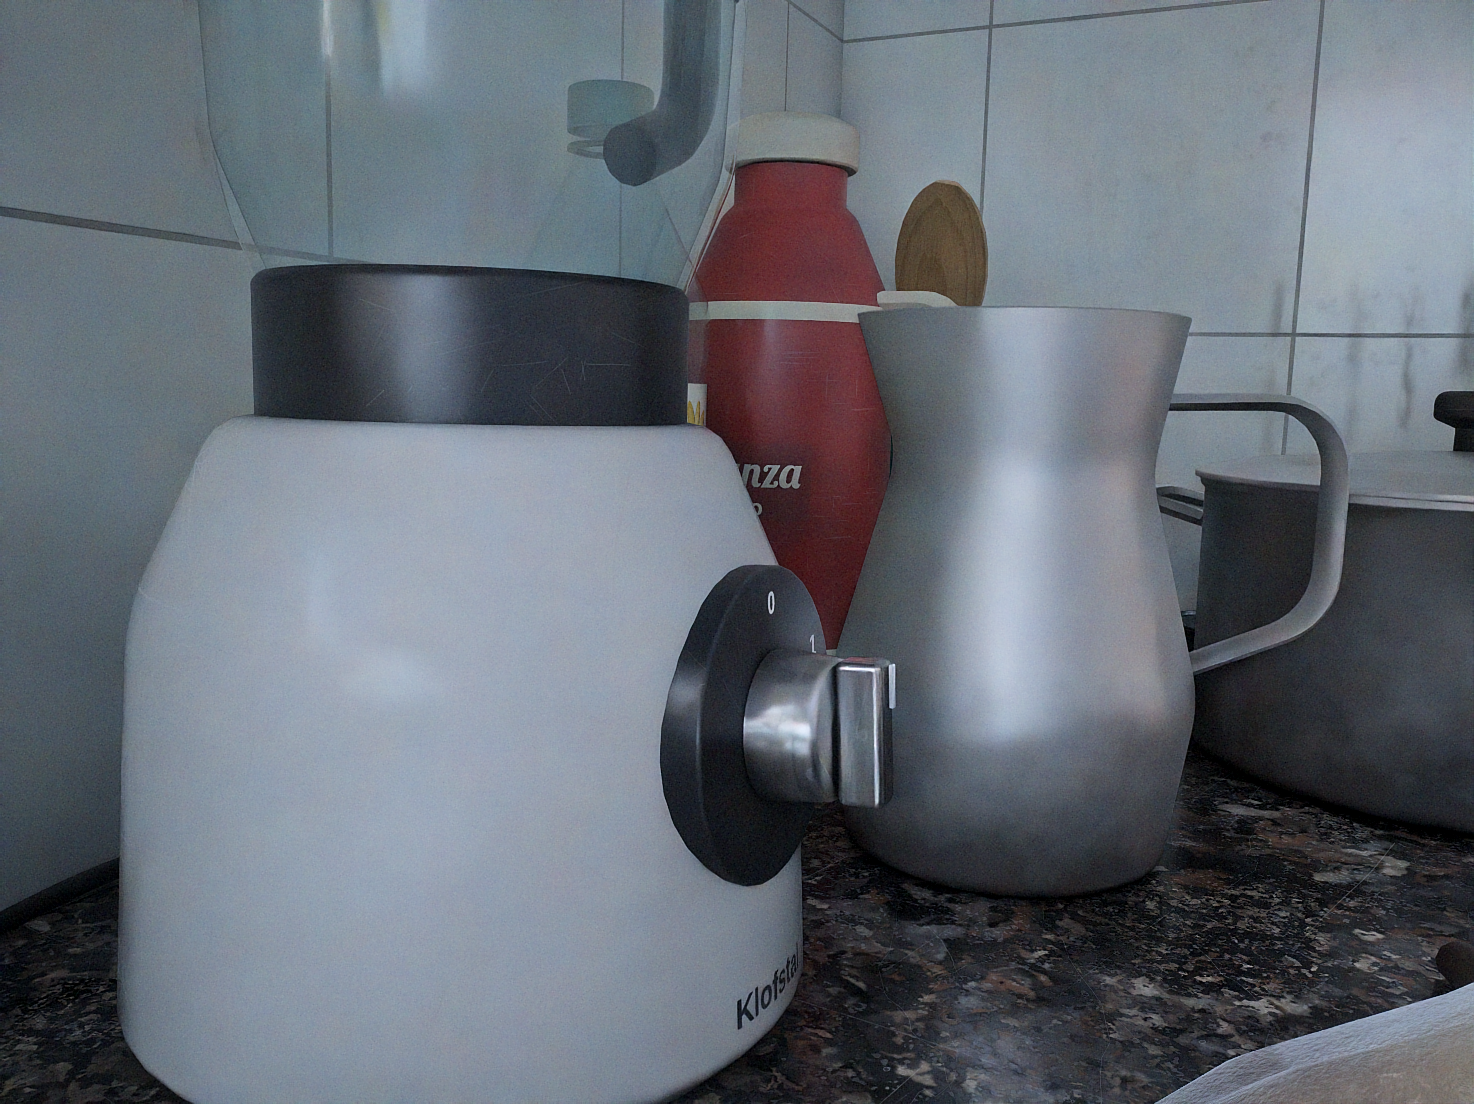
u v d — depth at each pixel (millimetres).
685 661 251
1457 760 454
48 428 350
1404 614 459
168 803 250
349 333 253
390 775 232
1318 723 485
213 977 245
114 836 381
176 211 382
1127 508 387
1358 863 431
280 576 239
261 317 269
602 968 246
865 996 327
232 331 405
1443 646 452
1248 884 410
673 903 255
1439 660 453
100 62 355
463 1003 237
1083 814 380
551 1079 243
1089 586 378
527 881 238
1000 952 355
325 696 232
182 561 255
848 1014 317
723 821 256
